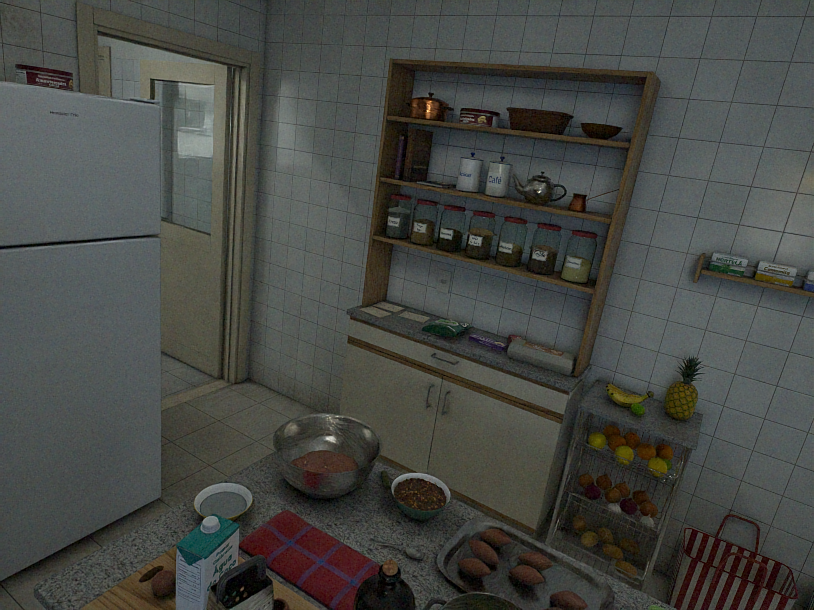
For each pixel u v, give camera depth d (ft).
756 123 6.648
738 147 6.791
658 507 8.149
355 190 10.076
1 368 5.835
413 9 8.792
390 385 9.153
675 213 7.303
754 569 7.408
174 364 12.900
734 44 6.621
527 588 3.777
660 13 6.974
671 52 6.988
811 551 7.176
